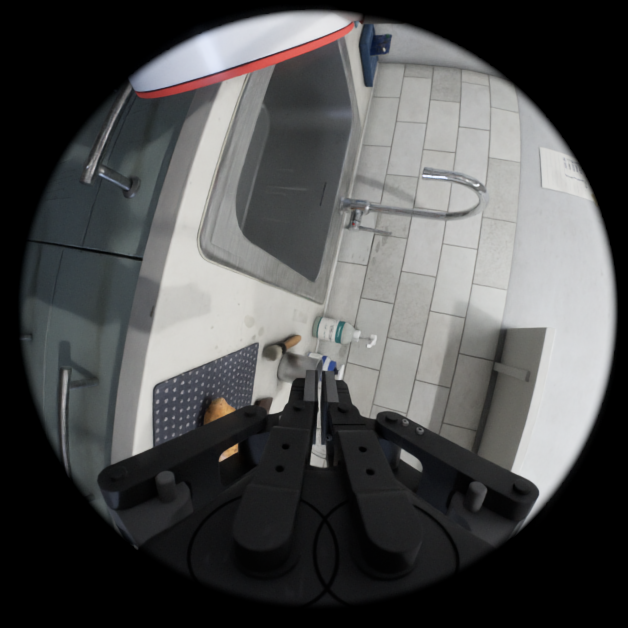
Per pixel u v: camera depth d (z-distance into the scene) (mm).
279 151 724
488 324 687
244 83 254
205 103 229
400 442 89
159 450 73
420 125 775
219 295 304
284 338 531
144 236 259
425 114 773
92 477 261
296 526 55
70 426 276
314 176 698
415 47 722
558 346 638
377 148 806
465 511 64
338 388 133
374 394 753
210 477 79
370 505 52
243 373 392
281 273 449
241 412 98
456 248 724
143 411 225
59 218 314
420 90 783
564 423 613
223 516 55
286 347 482
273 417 105
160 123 271
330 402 112
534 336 528
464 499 67
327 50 487
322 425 114
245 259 336
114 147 292
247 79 256
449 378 703
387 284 767
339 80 568
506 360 641
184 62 76
